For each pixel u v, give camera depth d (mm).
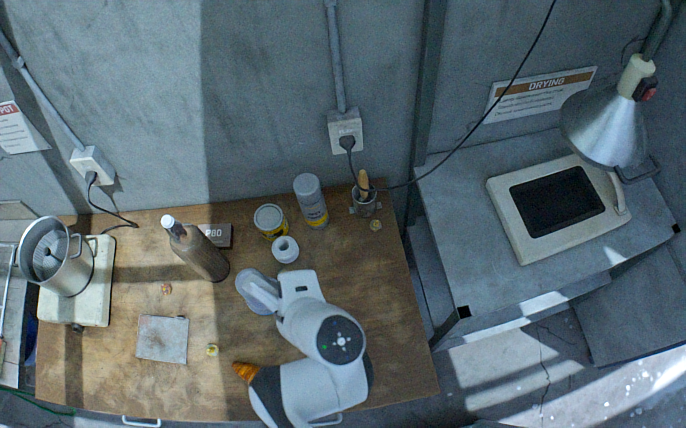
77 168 780
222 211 1042
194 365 735
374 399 709
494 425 1003
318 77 801
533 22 813
